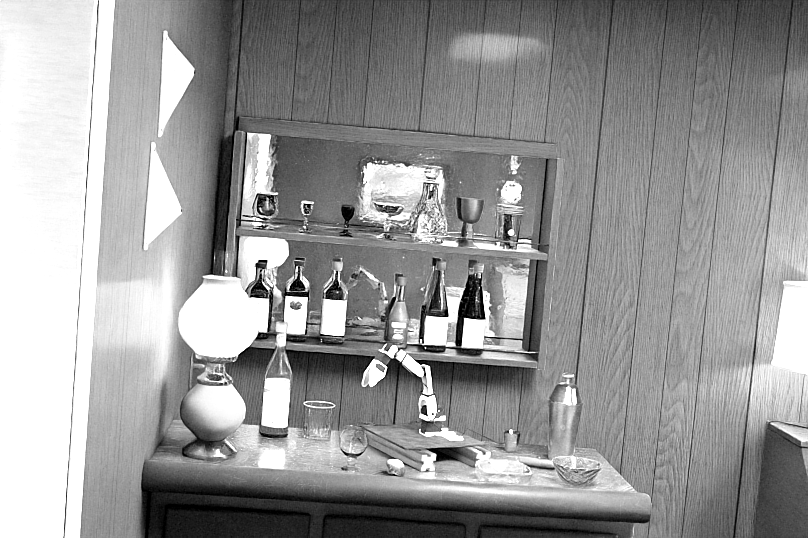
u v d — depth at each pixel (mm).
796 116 4079
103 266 1911
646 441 4140
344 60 3965
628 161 4055
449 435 2999
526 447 3163
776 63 4059
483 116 4010
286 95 3963
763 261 4114
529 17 3993
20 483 1723
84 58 1679
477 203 3915
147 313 2471
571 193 4051
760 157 4082
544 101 4019
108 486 2139
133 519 2507
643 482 4152
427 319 3948
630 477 4148
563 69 4014
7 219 1691
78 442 1742
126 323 2198
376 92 3981
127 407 2294
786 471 3933
